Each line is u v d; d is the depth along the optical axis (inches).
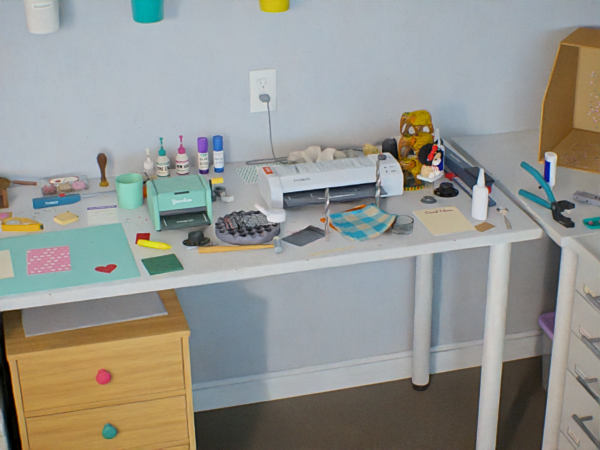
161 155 116.70
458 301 136.58
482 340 139.46
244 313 129.54
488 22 123.05
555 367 112.92
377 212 107.97
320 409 132.72
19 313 105.47
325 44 119.22
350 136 124.20
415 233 105.21
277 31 117.29
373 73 121.94
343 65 120.68
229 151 121.21
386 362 136.75
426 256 128.34
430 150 108.63
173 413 105.76
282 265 100.19
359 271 131.29
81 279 97.65
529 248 136.24
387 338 136.02
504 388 135.98
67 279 97.67
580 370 106.71
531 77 127.11
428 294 130.45
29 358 99.64
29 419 102.06
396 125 125.11
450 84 124.83
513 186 114.79
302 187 109.48
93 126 116.19
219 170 118.88
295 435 128.10
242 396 133.33
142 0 106.71
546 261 137.67
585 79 126.57
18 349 99.62
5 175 115.77
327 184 110.05
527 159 121.33
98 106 115.49
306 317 131.89
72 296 96.12
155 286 97.78
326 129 123.13
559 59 119.87
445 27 121.97
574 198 111.16
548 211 109.21
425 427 129.07
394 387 136.68
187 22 114.43
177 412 105.83
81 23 111.64
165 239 104.77
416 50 122.17
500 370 113.75
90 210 110.77
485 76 125.56
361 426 129.49
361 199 112.35
